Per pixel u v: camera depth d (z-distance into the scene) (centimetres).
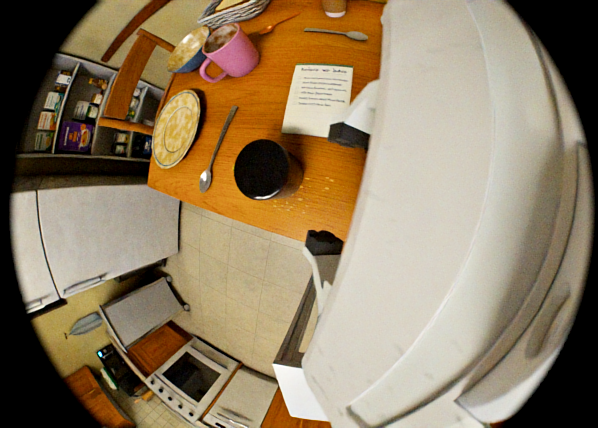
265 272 114.7
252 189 21.0
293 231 28.8
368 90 5.9
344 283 5.4
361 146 8.6
